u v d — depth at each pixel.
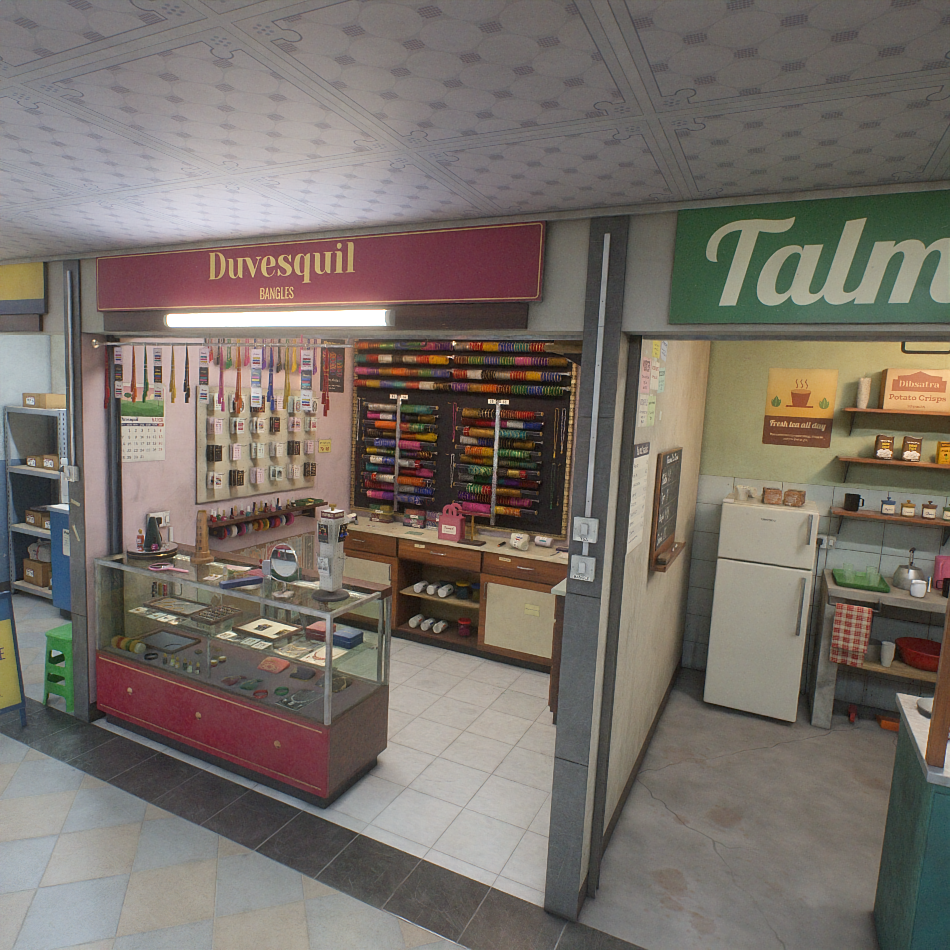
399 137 1.549
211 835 2.639
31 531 5.251
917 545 3.933
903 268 1.695
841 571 4.033
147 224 2.513
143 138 1.630
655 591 3.203
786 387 4.176
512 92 1.294
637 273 2.015
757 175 1.679
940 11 0.965
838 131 1.394
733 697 3.909
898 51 1.077
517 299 2.174
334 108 1.407
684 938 2.238
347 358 5.182
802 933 2.282
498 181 1.828
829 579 3.887
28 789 2.870
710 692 3.966
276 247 2.606
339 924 2.227
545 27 1.063
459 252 2.253
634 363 2.171
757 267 1.847
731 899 2.428
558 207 2.043
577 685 2.205
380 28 1.089
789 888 2.498
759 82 1.205
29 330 3.374
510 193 1.929
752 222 1.843
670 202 1.932
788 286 1.817
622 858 2.624
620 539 2.243
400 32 1.099
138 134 1.605
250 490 4.341
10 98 1.427
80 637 3.415
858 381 3.907
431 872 2.496
